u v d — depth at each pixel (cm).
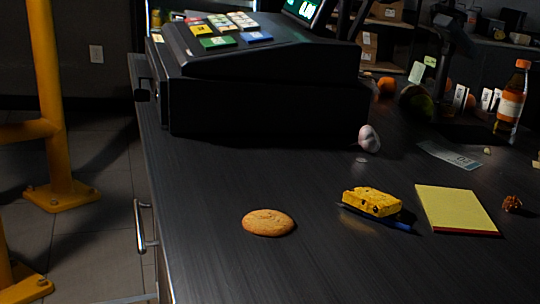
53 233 191.8
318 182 78.7
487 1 439.6
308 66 92.8
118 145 276.2
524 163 111.0
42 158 244.5
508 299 59.2
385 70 371.5
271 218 63.7
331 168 85.1
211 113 85.7
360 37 366.0
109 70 307.3
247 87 86.9
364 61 373.1
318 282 54.5
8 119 277.4
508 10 439.3
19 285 158.7
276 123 93.2
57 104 195.8
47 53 185.9
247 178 74.7
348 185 80.0
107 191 228.6
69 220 201.8
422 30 405.6
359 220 69.8
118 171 248.5
